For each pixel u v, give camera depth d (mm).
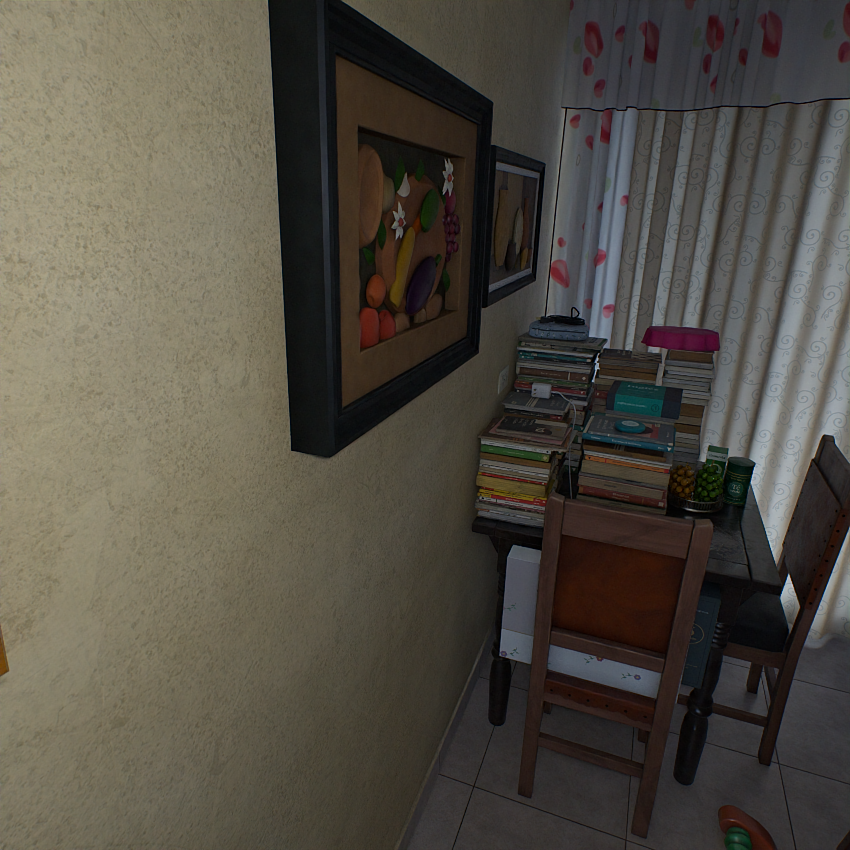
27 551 464
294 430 789
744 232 2200
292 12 624
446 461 1481
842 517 1609
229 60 591
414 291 1009
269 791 879
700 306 2333
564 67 2149
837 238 2047
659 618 1484
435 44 1053
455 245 1180
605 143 2201
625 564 1463
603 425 1656
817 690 2235
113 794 586
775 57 1904
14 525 451
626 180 2233
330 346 734
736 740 2012
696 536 1337
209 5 557
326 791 1077
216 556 684
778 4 1864
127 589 565
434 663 1650
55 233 448
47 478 471
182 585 637
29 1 407
